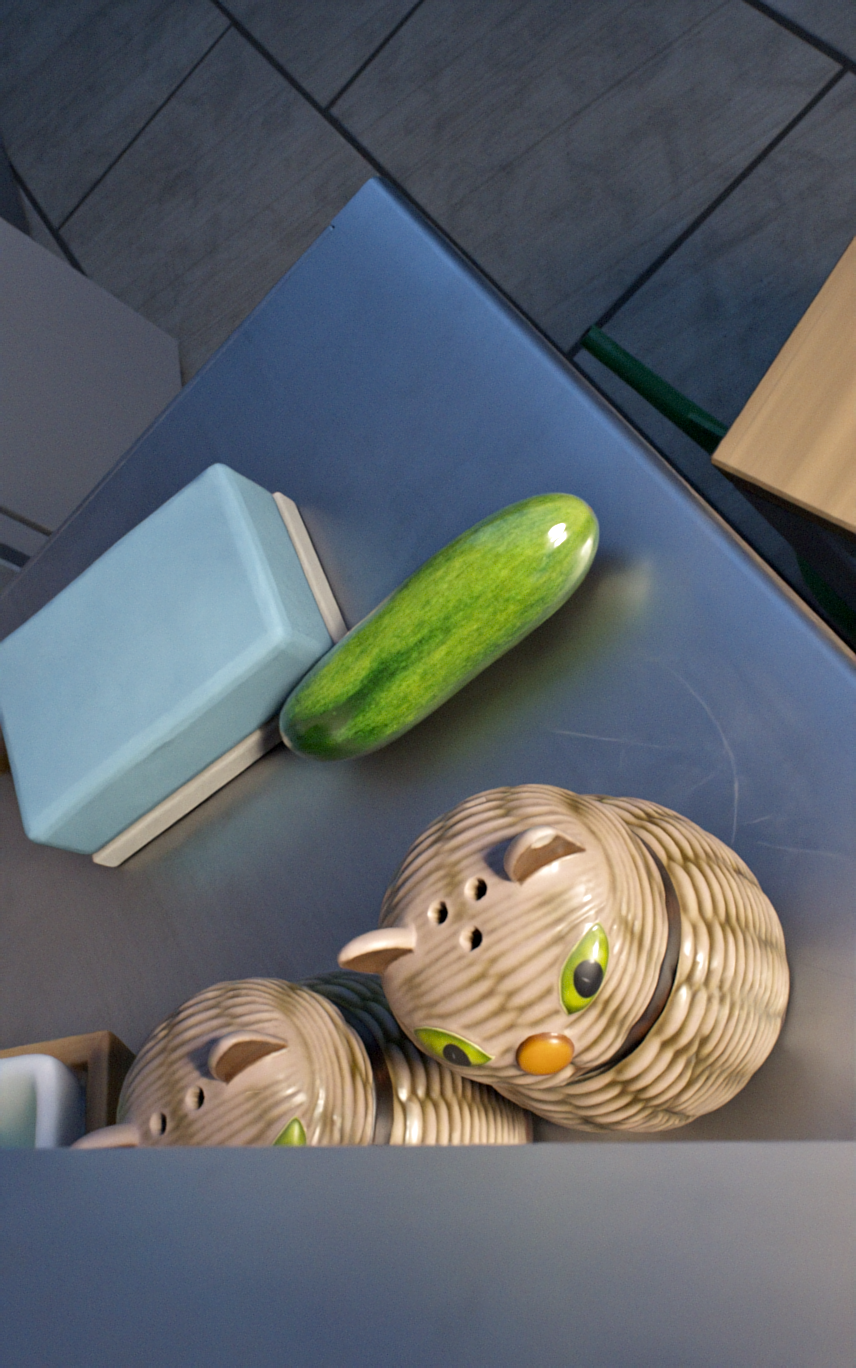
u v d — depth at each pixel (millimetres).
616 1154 98
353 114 1901
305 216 1889
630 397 1511
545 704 365
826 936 308
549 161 1680
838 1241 80
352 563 417
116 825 413
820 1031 303
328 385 445
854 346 414
